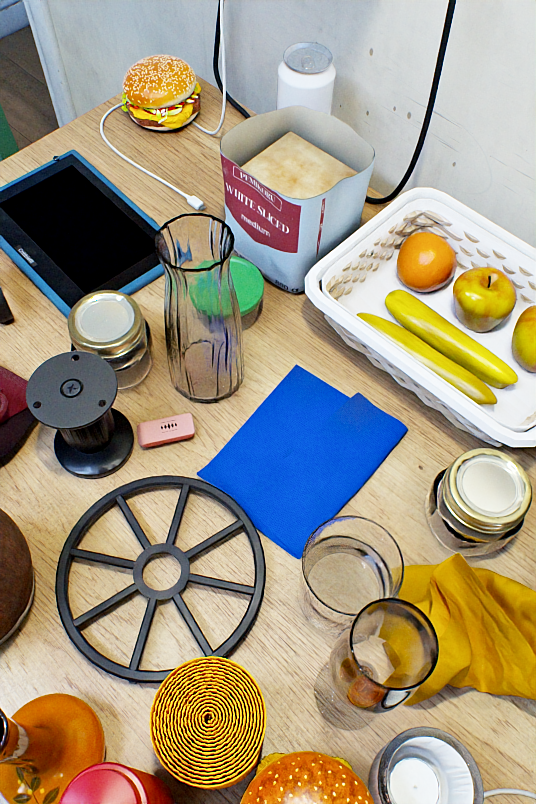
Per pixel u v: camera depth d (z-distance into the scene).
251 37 0.924
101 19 1.152
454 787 0.523
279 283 0.794
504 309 0.738
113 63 1.211
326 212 0.705
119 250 0.818
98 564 0.638
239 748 0.474
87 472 0.672
